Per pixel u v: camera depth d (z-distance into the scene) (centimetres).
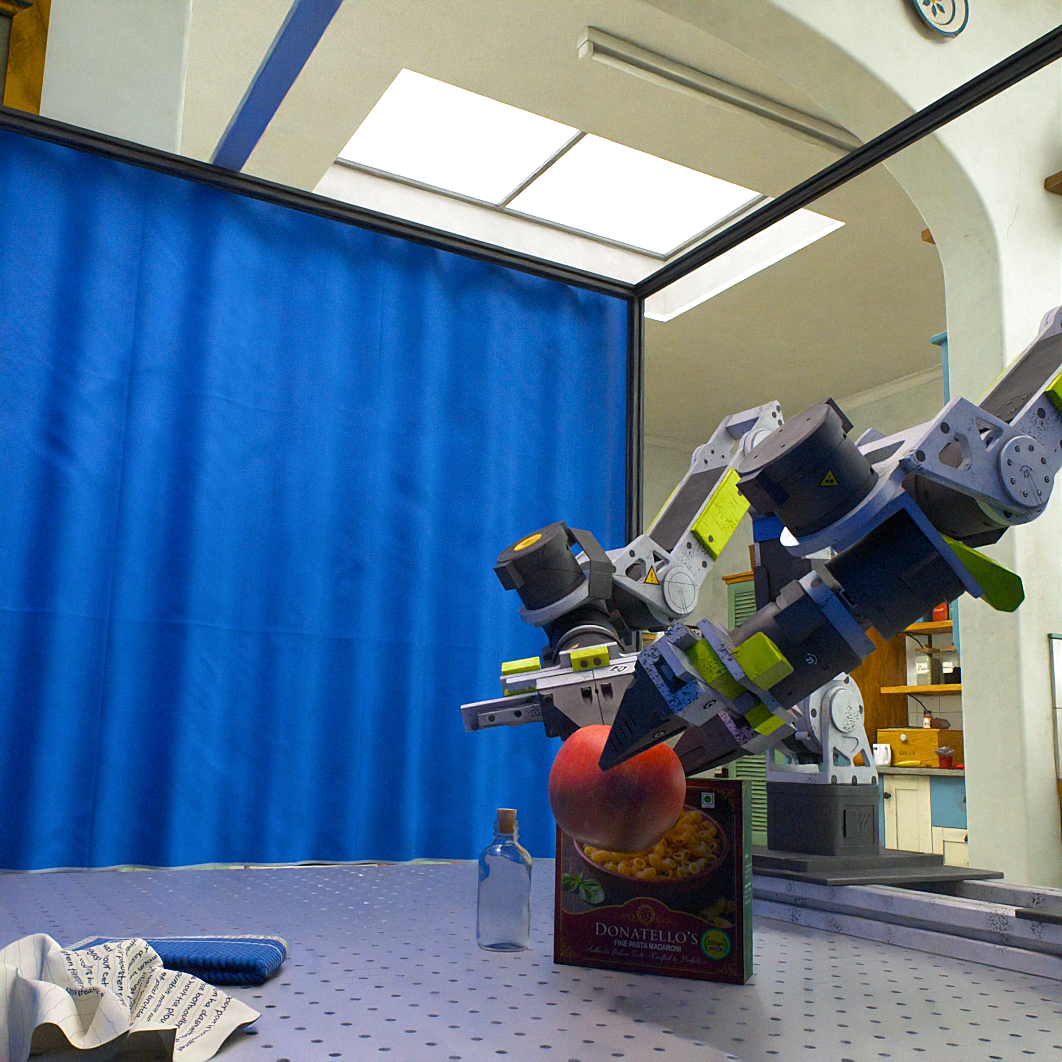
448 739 139.2
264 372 134.1
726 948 68.8
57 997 45.3
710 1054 52.1
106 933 79.3
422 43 335.6
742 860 69.3
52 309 122.4
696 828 70.7
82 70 146.8
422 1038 53.3
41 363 121.1
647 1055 51.6
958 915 79.6
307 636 131.4
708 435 735.6
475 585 142.7
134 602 122.4
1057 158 254.5
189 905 93.9
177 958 63.9
